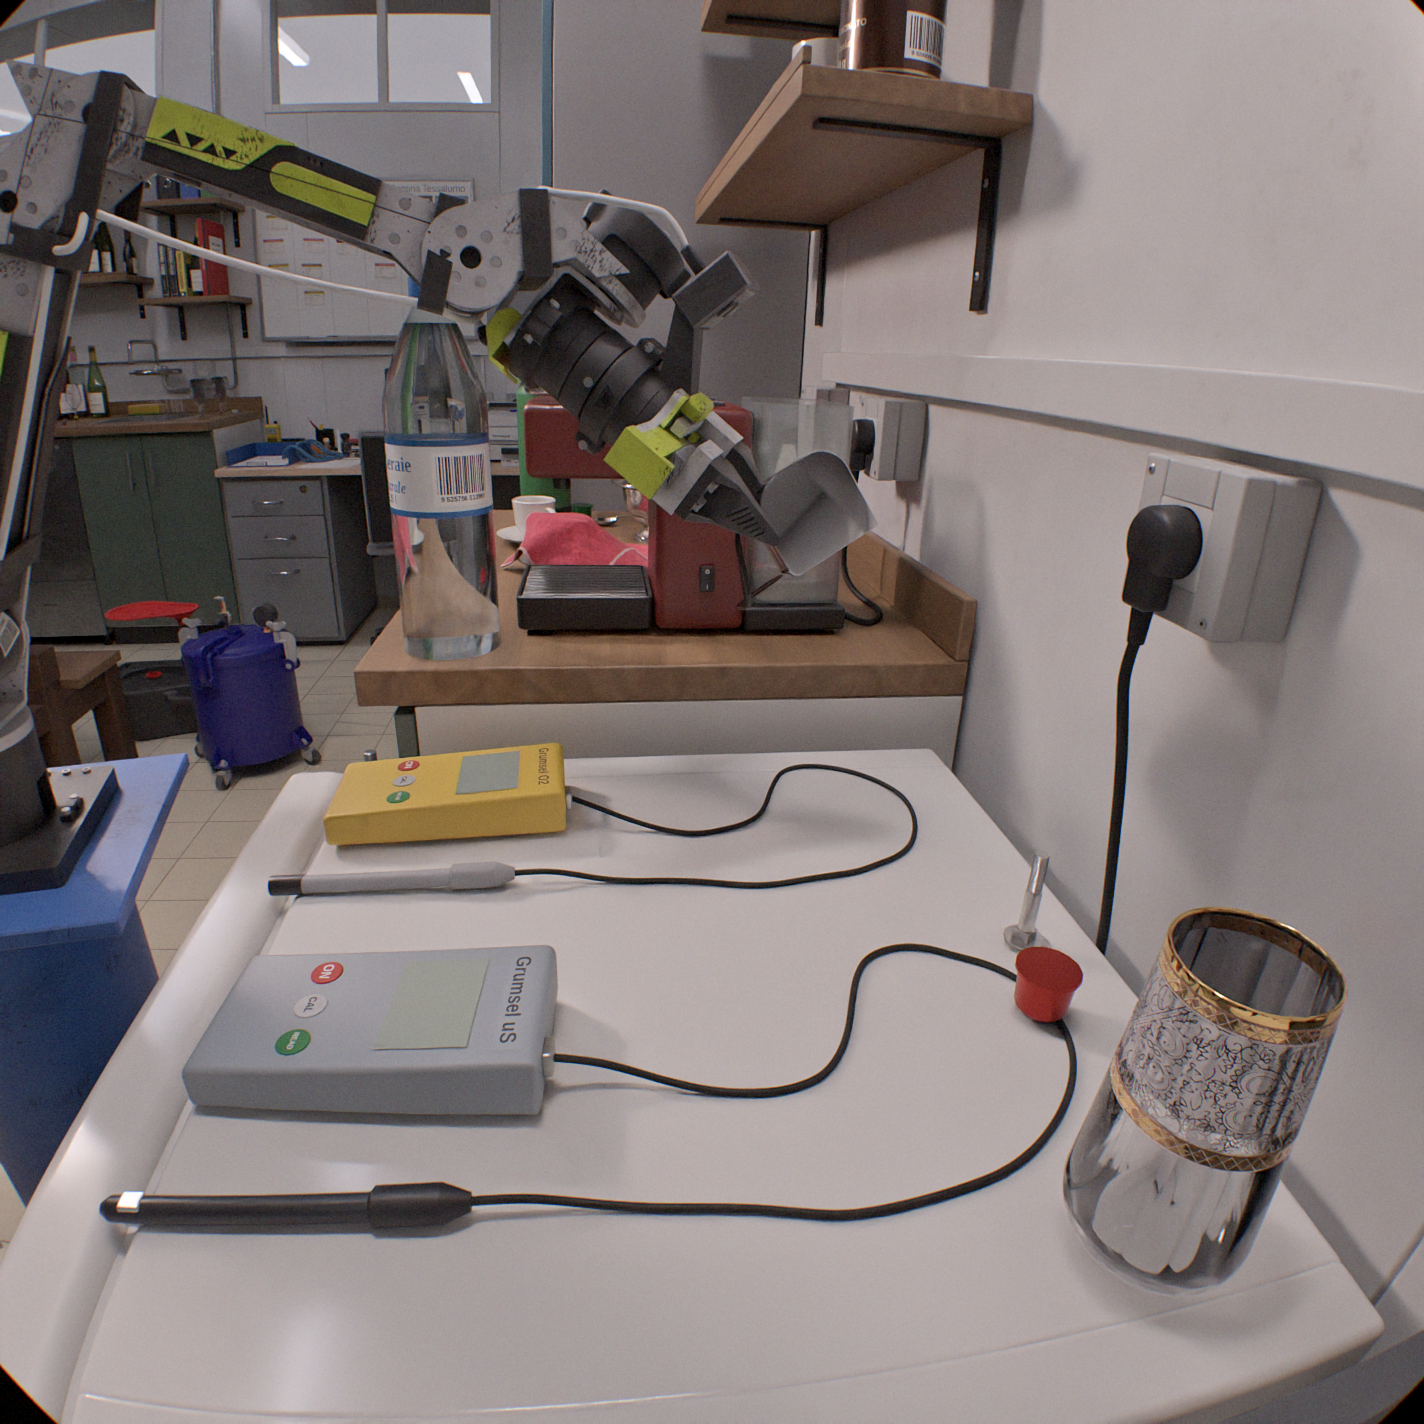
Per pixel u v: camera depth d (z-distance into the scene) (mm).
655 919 527
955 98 624
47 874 464
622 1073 412
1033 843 689
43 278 393
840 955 501
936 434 872
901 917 538
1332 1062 382
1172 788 514
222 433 3210
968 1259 324
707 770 717
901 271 954
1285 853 419
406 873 538
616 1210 339
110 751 2295
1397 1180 335
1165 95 479
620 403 492
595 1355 284
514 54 3248
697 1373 280
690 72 1233
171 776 606
